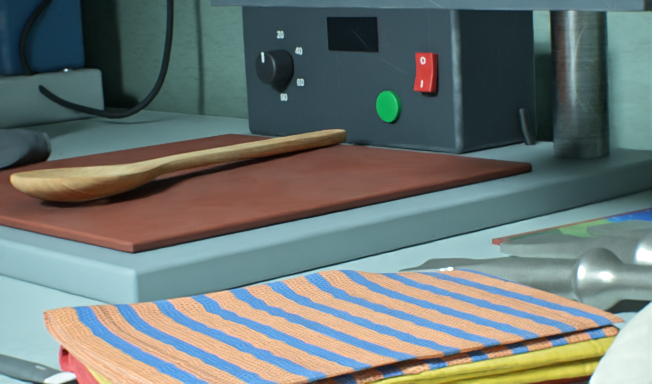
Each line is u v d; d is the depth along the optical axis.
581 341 0.528
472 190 0.838
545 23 1.153
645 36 1.083
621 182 0.901
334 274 0.615
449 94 0.978
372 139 1.042
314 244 0.742
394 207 0.797
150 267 0.679
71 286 0.714
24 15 1.473
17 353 0.615
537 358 0.513
